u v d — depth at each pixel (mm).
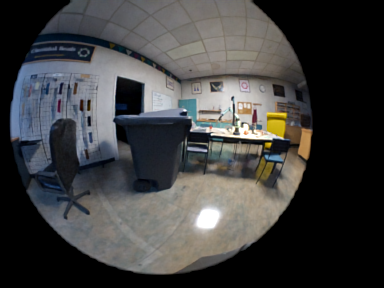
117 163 1684
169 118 844
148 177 918
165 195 916
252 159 1260
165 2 422
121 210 589
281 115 739
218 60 2026
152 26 1053
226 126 2038
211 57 1978
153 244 210
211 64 2388
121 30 1023
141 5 462
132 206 687
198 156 2054
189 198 821
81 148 1171
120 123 721
